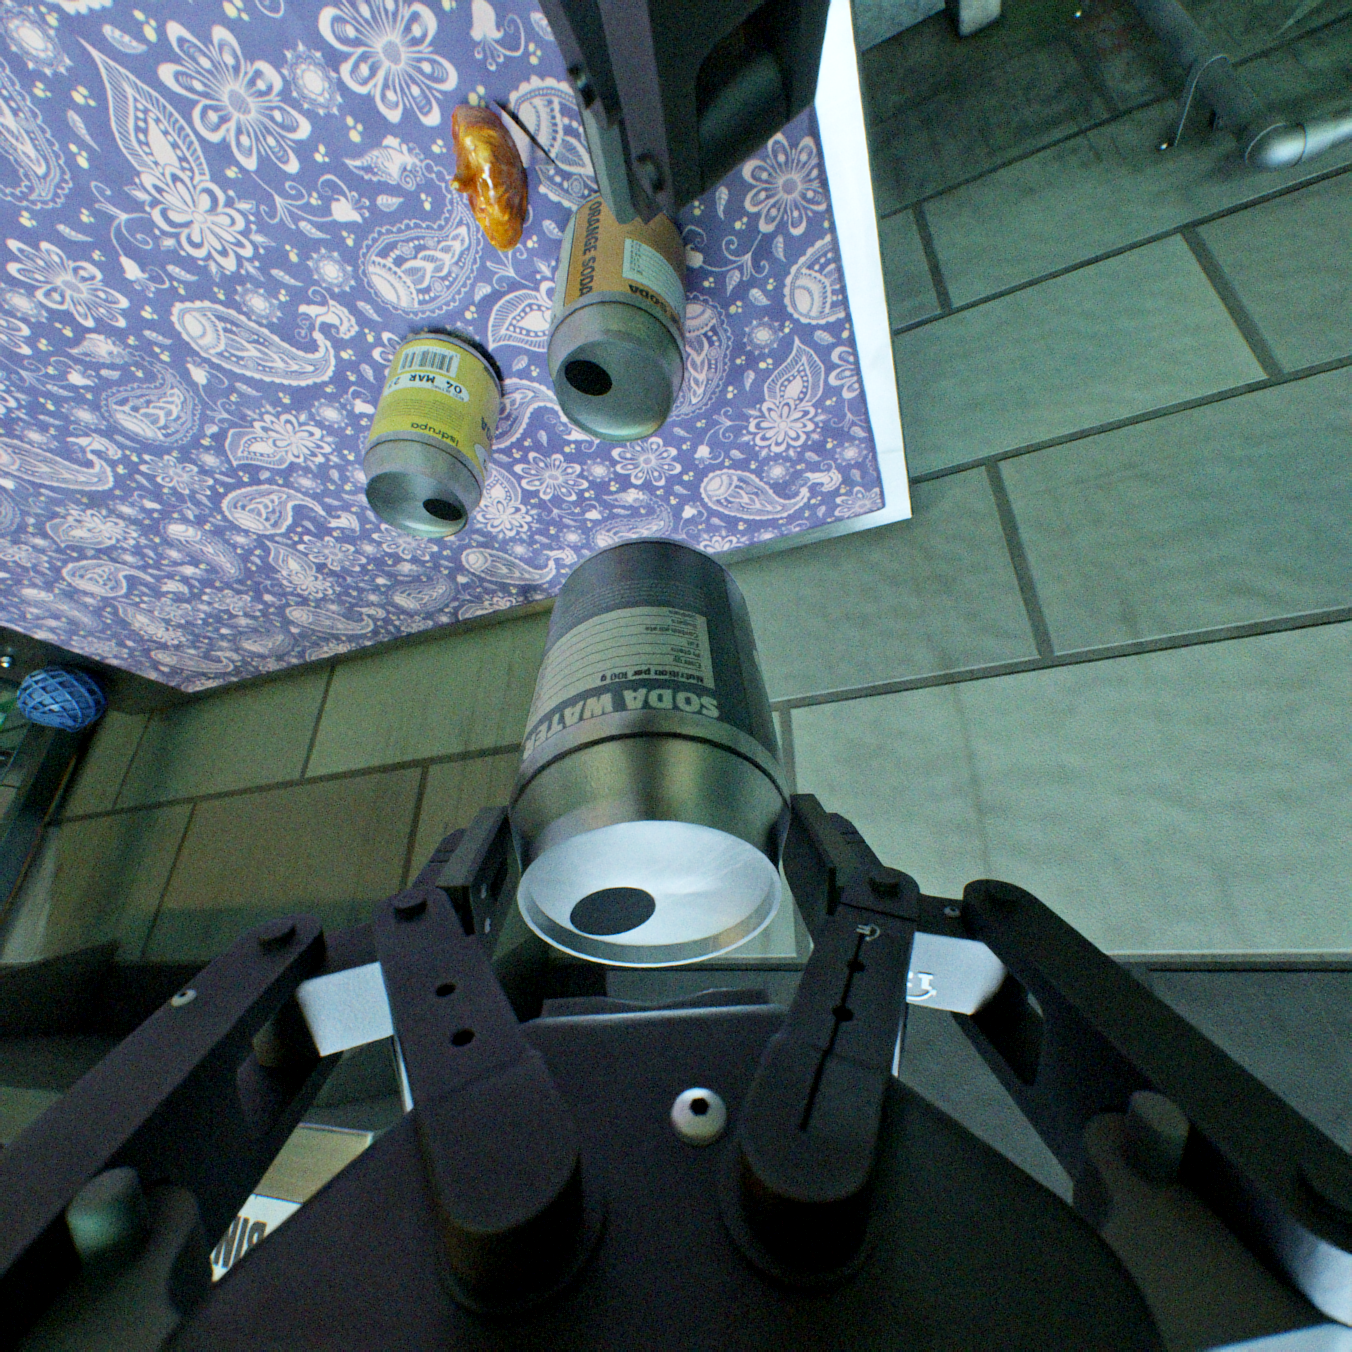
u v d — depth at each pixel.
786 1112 0.056
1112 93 0.641
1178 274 0.524
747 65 0.078
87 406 0.418
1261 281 0.491
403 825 0.630
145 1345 0.052
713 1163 0.060
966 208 0.660
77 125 0.279
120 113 0.275
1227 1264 0.057
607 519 0.523
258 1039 0.092
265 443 0.448
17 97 0.270
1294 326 0.466
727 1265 0.051
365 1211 0.056
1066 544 0.469
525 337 0.373
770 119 0.082
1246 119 0.489
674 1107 0.065
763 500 0.501
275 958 0.089
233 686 0.833
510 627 0.685
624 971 0.475
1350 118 0.451
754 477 0.478
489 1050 0.066
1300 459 0.427
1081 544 0.465
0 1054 0.510
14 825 0.872
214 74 0.263
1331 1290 0.052
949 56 0.783
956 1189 0.057
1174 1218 0.060
